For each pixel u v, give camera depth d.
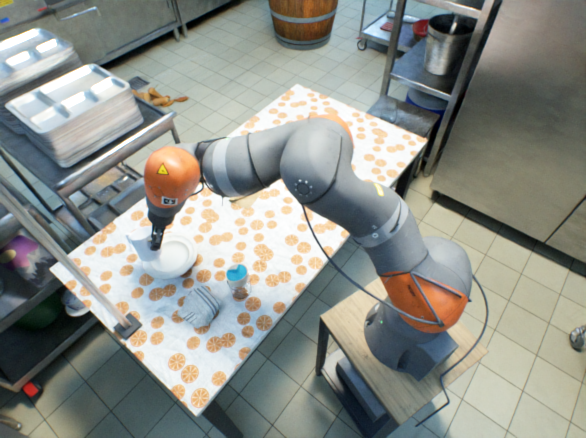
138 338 1.089
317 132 0.702
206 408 1.029
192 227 1.335
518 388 1.689
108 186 2.052
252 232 1.318
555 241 1.957
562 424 1.597
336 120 0.748
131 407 1.661
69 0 2.733
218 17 3.997
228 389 1.702
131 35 3.254
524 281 2.017
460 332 1.186
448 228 2.241
